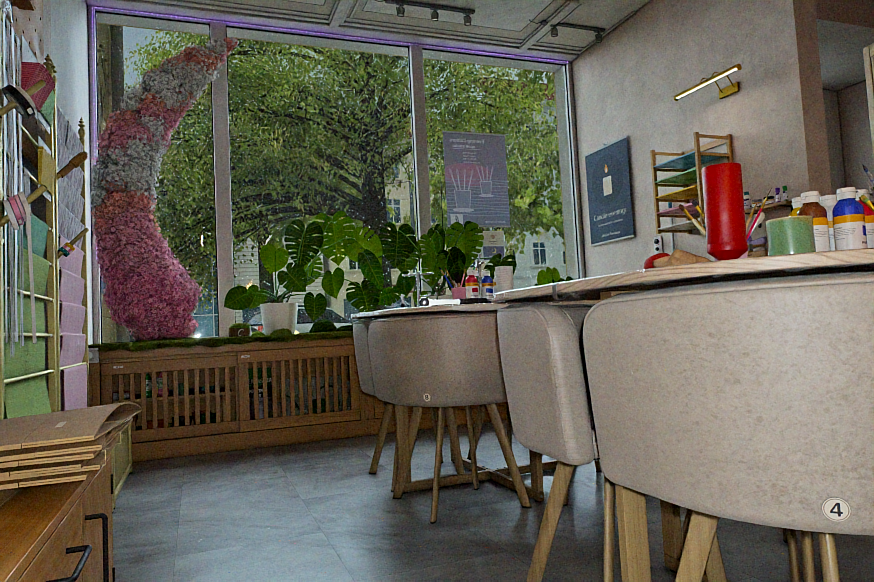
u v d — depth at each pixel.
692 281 1.005
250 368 4.110
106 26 5.483
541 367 1.267
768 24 3.883
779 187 3.840
